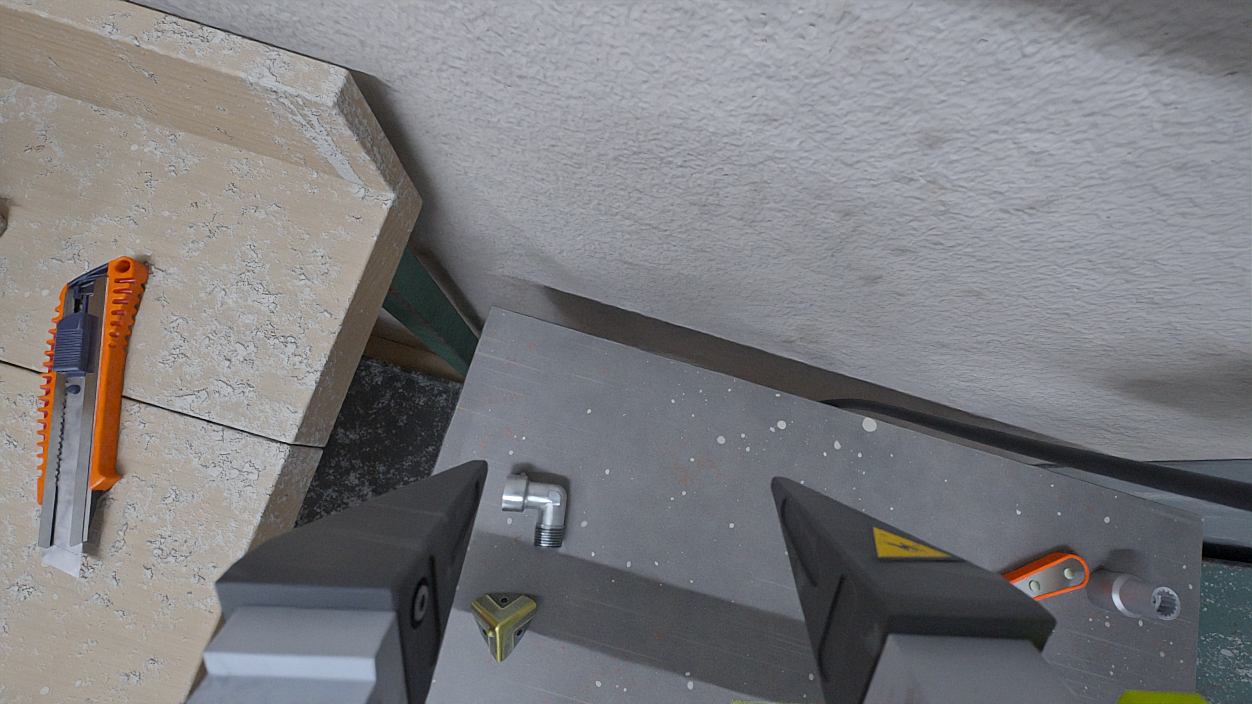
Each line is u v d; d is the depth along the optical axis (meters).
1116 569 0.411
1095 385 0.390
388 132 0.326
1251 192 0.196
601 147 0.280
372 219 0.313
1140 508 0.422
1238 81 0.160
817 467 0.408
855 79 0.197
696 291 0.429
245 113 0.269
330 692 0.071
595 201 0.336
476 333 0.832
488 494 0.384
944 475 0.414
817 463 0.408
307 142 0.281
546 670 0.365
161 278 0.296
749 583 0.387
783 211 0.290
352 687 0.071
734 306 0.437
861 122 0.215
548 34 0.217
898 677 0.078
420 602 0.087
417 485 0.117
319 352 0.295
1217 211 0.209
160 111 0.294
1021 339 0.354
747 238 0.328
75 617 0.262
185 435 0.282
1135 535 0.418
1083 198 0.221
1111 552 0.413
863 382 0.533
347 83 0.244
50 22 0.238
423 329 0.540
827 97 0.208
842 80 0.199
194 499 0.276
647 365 0.412
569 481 0.391
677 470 0.398
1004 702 0.072
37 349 0.284
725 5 0.183
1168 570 0.414
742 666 0.376
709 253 0.360
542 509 0.368
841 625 0.098
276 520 0.293
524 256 0.461
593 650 0.370
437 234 0.468
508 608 0.359
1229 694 0.687
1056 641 0.397
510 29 0.220
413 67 0.260
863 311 0.380
